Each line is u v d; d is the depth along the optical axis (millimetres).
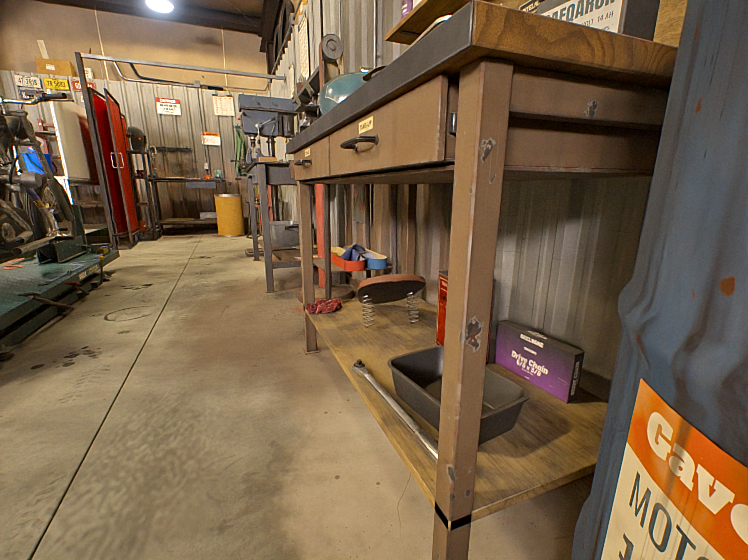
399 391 857
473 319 467
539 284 1098
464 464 528
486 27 356
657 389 246
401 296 1392
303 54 3529
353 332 1275
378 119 610
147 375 1410
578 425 771
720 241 197
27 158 3948
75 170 3861
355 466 946
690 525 211
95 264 2691
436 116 446
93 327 1904
